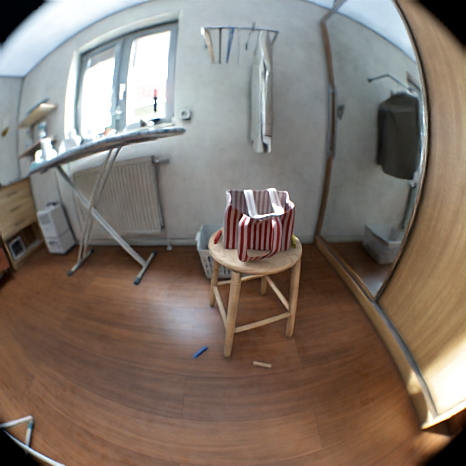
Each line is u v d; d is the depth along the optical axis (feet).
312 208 4.344
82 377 1.256
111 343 1.934
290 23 1.872
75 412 0.720
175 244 4.677
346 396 1.230
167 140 3.446
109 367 1.568
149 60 2.673
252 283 3.385
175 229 4.500
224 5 1.573
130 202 3.814
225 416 1.241
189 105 3.095
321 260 4.030
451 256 0.884
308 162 3.779
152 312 2.631
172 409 1.257
